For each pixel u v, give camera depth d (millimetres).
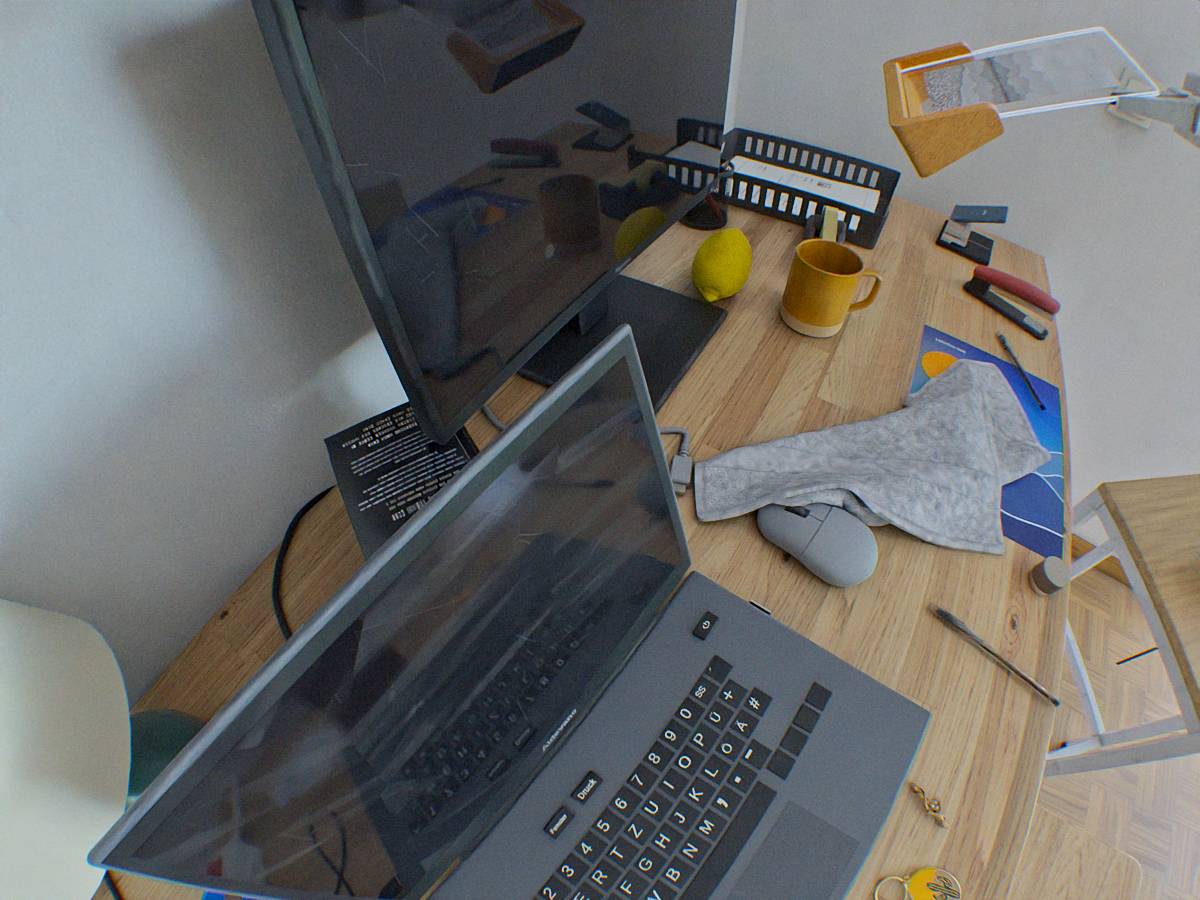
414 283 269
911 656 341
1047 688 307
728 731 308
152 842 115
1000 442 450
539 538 232
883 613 365
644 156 421
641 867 258
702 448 474
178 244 258
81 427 246
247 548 416
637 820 276
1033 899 377
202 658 360
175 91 206
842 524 375
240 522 398
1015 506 412
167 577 346
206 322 300
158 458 306
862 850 250
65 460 242
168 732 249
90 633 197
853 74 719
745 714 313
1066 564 370
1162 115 181
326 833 176
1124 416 794
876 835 255
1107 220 601
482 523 202
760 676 330
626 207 438
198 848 129
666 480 308
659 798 284
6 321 181
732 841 264
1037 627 339
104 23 152
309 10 141
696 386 523
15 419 204
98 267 219
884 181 785
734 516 410
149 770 218
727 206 707
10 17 113
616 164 389
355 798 185
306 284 360
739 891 245
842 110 782
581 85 301
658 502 307
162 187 231
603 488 259
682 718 315
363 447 371
